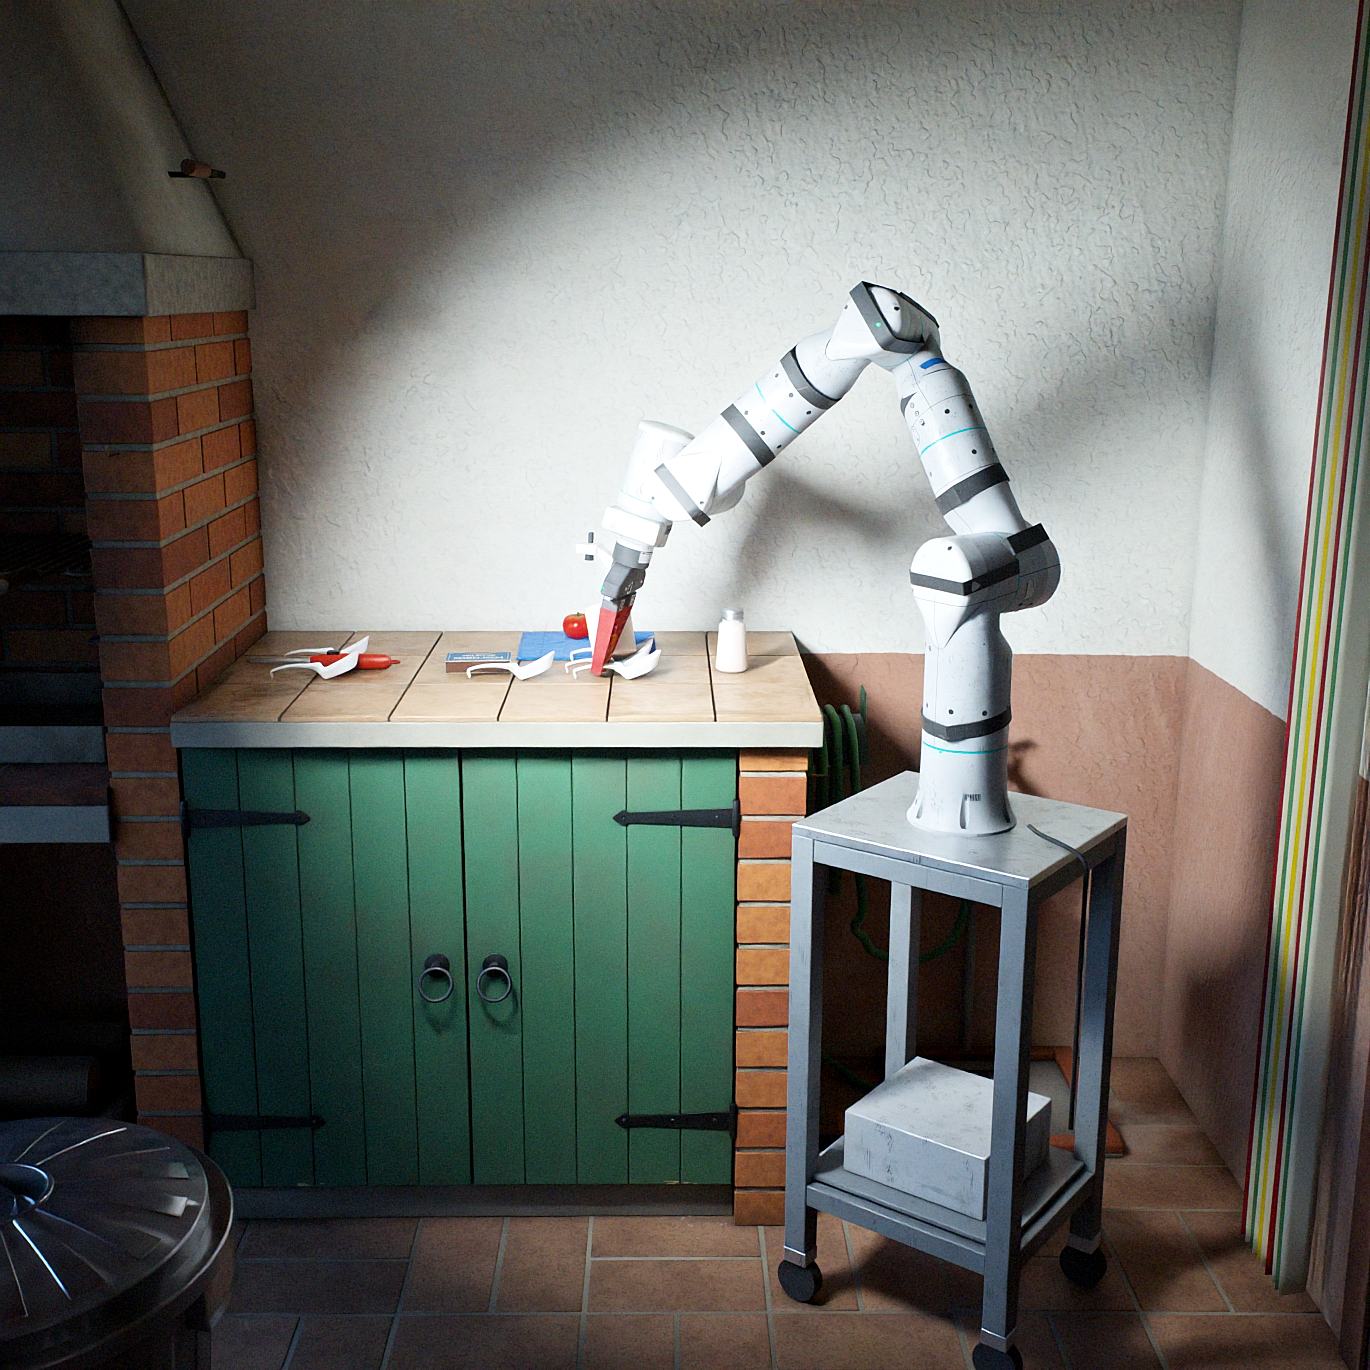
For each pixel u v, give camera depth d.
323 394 3.050
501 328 3.025
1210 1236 2.759
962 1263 2.366
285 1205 2.793
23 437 2.994
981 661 2.300
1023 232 2.994
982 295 3.020
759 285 3.011
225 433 2.851
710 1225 2.780
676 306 3.019
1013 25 2.910
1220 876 3.004
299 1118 2.723
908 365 2.424
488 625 3.158
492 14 2.897
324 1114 2.725
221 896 2.631
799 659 2.923
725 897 2.641
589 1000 2.681
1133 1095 3.230
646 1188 2.793
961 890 2.247
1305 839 2.402
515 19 2.899
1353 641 2.280
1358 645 2.281
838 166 2.963
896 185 2.972
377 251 2.990
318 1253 2.701
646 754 2.582
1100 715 3.214
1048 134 2.954
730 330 3.030
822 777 2.876
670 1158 2.751
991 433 3.080
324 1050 2.697
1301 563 2.624
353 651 2.863
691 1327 2.512
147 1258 1.696
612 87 2.927
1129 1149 3.031
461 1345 2.470
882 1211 2.446
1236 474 2.921
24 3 2.454
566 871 2.627
